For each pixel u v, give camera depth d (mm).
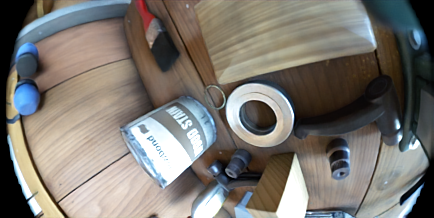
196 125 182
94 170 173
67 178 109
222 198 273
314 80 104
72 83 167
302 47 56
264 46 68
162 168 131
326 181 131
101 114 222
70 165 128
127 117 272
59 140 120
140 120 151
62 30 119
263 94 123
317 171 136
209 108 203
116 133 241
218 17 76
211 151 252
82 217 92
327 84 98
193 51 173
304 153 140
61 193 76
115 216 162
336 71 87
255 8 61
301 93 117
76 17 135
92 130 196
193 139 173
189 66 190
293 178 122
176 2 150
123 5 241
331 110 103
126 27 270
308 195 158
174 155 146
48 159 79
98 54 228
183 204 306
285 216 89
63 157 118
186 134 166
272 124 152
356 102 76
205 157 277
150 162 122
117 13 254
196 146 177
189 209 312
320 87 103
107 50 249
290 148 149
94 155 185
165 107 183
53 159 92
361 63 67
